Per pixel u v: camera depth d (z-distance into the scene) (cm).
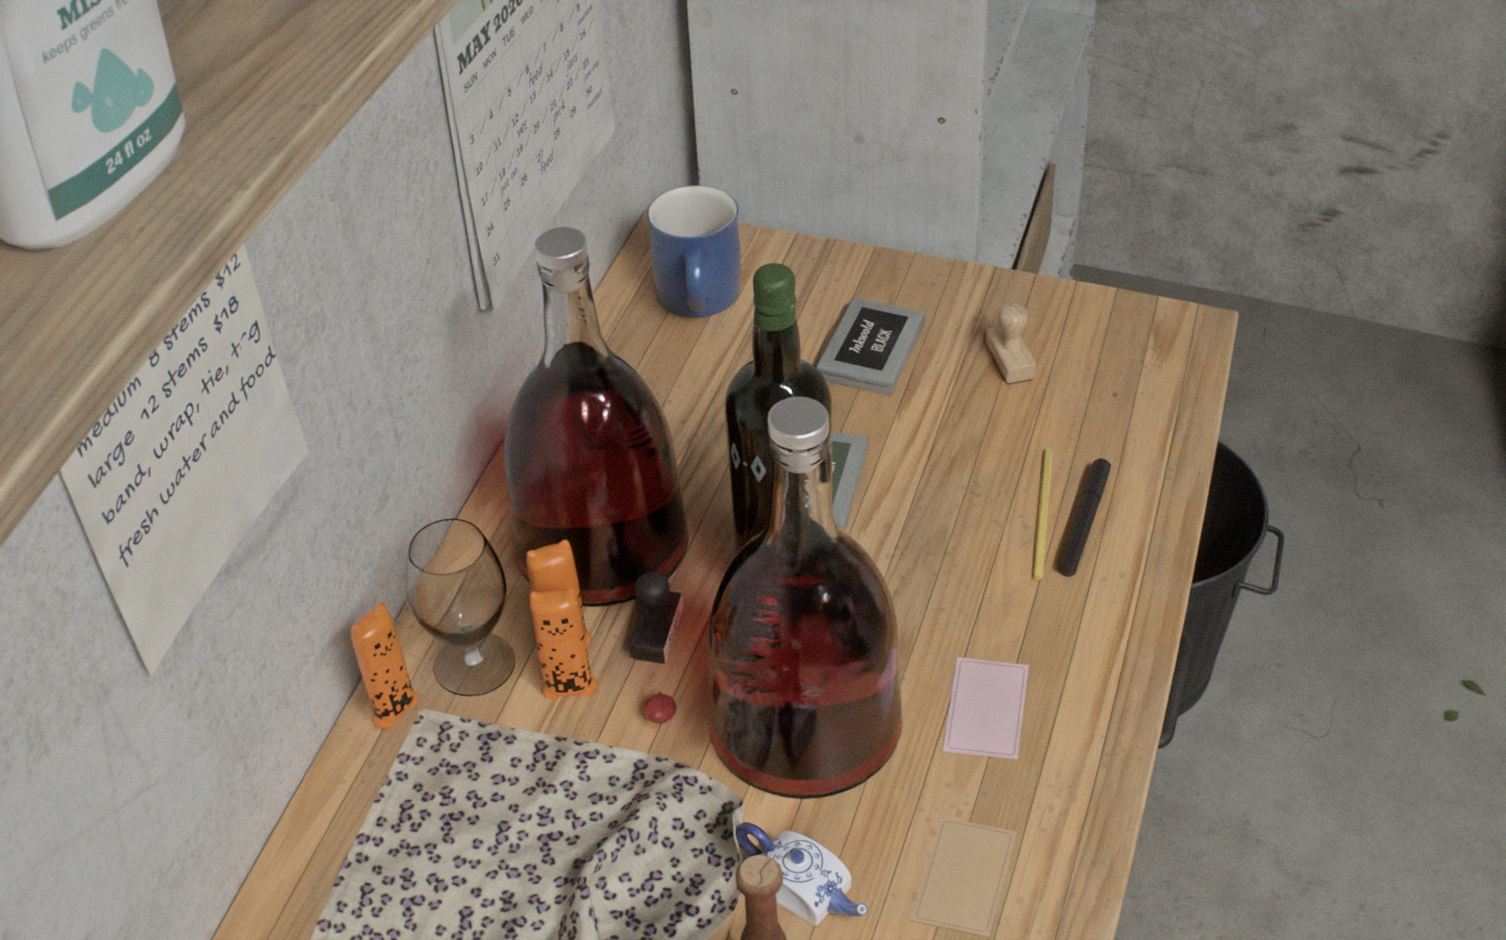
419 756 127.8
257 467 111.5
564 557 128.0
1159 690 129.5
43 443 58.9
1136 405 152.4
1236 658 230.8
